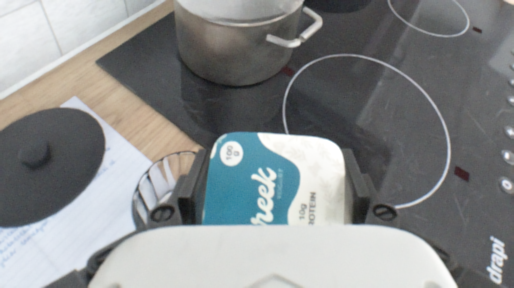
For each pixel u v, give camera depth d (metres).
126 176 0.336
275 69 0.444
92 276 0.108
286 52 0.445
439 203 0.352
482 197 0.363
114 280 0.086
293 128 0.398
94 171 0.326
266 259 0.092
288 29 0.412
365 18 0.580
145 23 0.508
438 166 0.385
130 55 0.449
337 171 0.155
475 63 0.529
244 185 0.152
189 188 0.140
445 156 0.396
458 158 0.396
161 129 0.381
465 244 0.325
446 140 0.413
